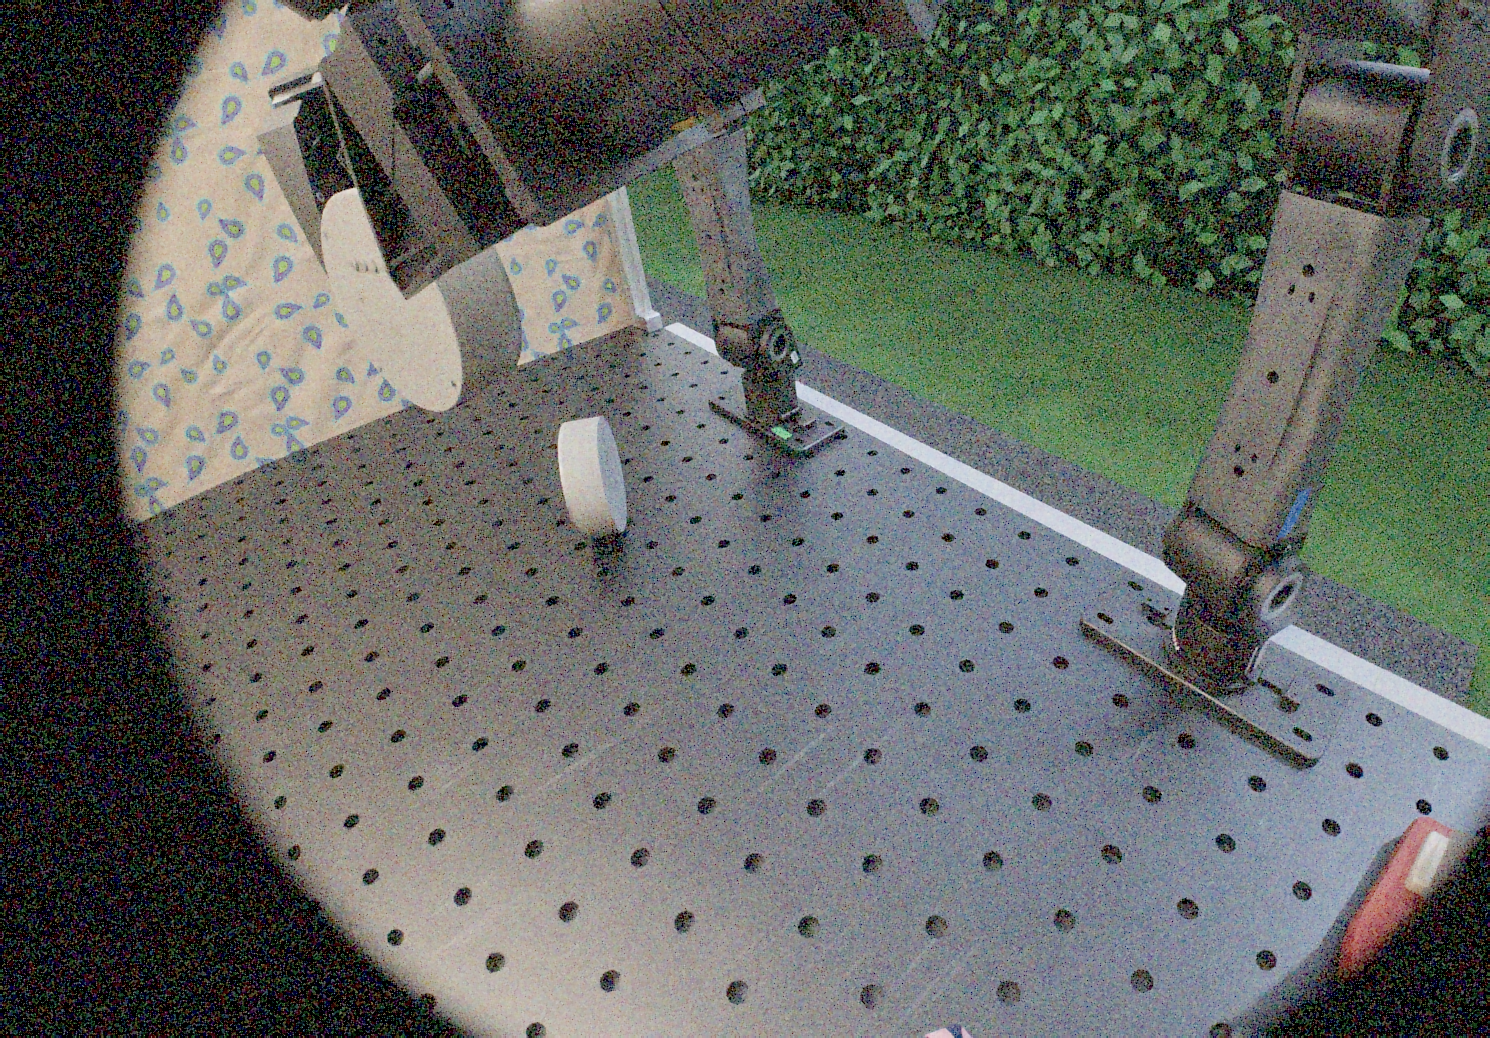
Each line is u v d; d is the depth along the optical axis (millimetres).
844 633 521
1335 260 301
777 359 732
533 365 989
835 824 389
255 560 613
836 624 529
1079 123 3641
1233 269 3298
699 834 386
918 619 530
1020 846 371
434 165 169
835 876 362
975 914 339
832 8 149
